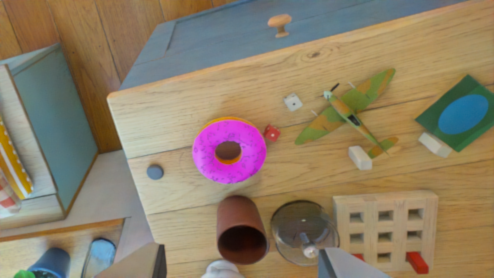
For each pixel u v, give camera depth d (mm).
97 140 1607
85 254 1161
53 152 1227
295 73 554
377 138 567
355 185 598
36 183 1173
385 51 523
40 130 1178
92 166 1514
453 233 598
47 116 1243
